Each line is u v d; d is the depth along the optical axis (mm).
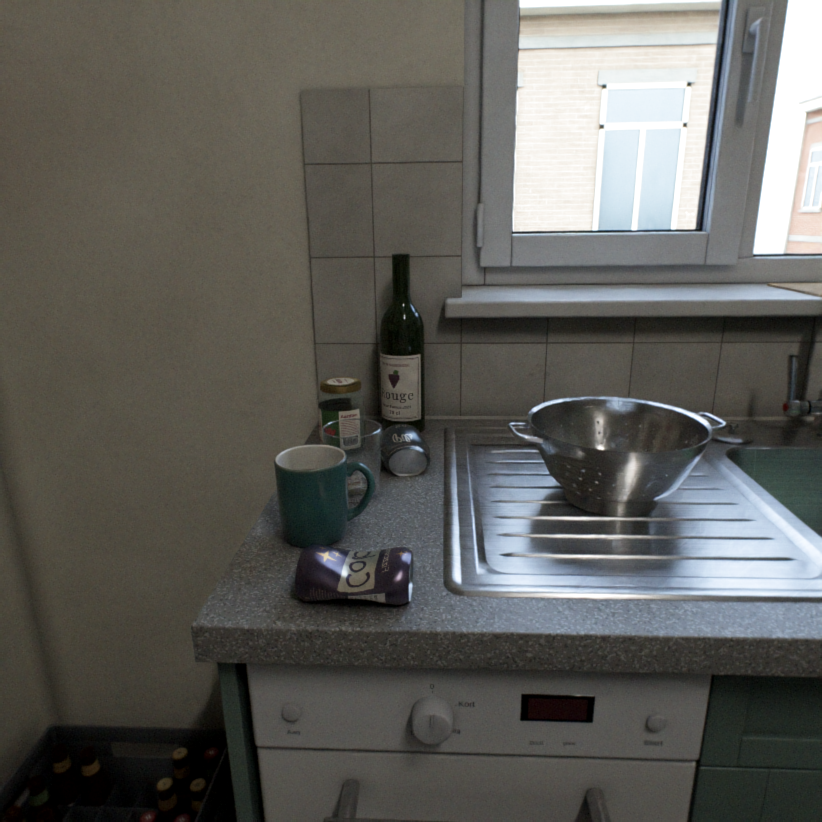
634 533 725
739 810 645
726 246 1186
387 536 718
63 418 1183
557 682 585
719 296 1041
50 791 1306
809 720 617
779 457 972
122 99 1012
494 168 1166
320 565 588
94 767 1274
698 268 1222
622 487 717
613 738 601
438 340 1095
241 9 965
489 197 1182
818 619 561
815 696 608
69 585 1294
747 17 1068
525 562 668
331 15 962
